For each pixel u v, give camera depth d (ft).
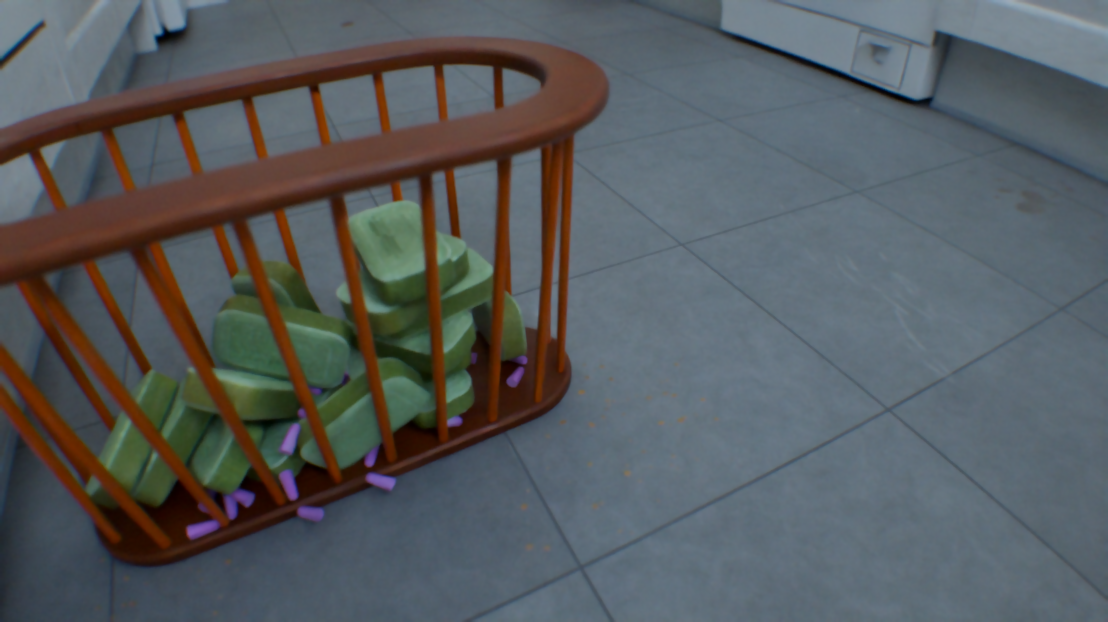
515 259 2.353
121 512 1.395
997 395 1.739
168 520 1.384
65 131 1.167
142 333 2.009
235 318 1.363
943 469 1.533
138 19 5.018
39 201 2.280
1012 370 1.823
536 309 2.099
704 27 5.353
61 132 1.163
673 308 2.096
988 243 2.428
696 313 2.073
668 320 2.044
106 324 2.049
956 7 3.221
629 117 3.557
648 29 5.284
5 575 1.272
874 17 3.768
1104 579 1.248
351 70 1.406
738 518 1.440
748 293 2.162
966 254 2.360
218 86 1.285
